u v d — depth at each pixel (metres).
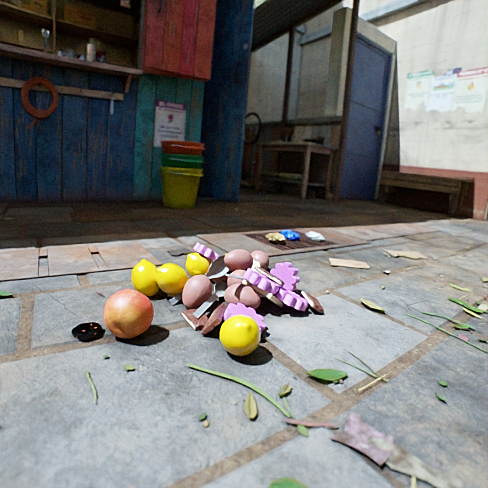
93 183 1.991
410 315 0.654
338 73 3.306
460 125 3.233
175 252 1.002
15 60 1.565
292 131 3.551
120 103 1.955
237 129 2.355
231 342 0.446
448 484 0.268
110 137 1.978
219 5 2.304
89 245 0.988
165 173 1.908
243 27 2.182
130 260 0.880
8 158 1.666
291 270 0.725
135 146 2.086
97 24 3.149
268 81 5.003
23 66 1.593
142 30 1.899
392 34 3.795
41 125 1.725
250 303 0.607
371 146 3.987
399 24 3.699
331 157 3.381
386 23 3.846
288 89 3.925
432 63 3.416
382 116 3.966
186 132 2.269
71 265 0.790
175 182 1.901
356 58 3.450
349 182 3.884
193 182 1.947
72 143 1.852
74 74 1.751
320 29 4.735
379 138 4.034
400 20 3.682
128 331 0.470
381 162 4.104
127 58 3.677
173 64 1.904
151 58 1.816
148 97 2.046
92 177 1.977
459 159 3.279
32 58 1.557
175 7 1.807
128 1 1.886
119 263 0.846
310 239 1.343
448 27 3.229
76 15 3.013
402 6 3.579
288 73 3.864
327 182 3.447
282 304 0.664
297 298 0.630
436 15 3.321
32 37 3.061
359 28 3.310
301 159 3.885
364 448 0.304
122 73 1.846
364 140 3.872
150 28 1.761
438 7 3.297
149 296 0.661
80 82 1.782
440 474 0.277
